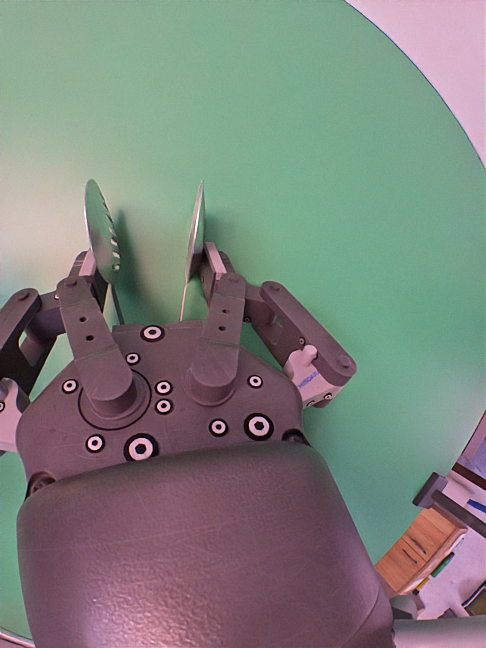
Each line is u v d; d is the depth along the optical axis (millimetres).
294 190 158
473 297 257
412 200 194
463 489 1355
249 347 171
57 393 55
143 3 79
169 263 142
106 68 95
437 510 1376
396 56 155
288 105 141
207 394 62
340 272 183
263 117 138
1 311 64
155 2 82
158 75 108
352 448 230
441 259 222
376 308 202
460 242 230
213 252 124
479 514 1259
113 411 53
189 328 82
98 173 116
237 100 130
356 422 223
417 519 1384
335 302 187
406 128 177
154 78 108
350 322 196
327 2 117
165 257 141
